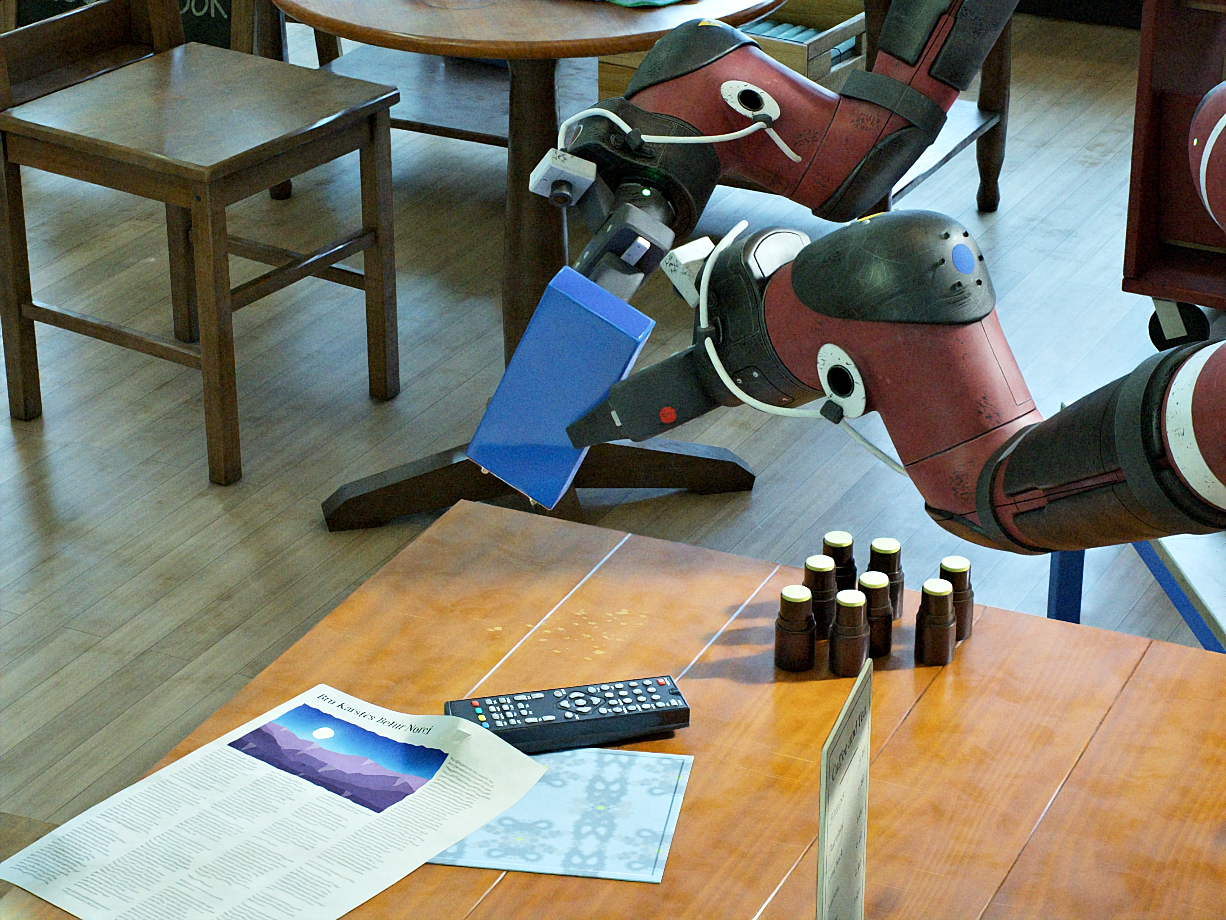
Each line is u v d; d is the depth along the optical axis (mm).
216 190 3894
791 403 1830
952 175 5164
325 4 3535
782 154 2187
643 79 2171
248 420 4258
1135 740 2002
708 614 2164
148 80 4177
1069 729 2015
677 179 2113
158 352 4054
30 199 5073
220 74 4200
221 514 3987
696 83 2159
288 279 4073
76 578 3822
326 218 4986
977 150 4967
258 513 3989
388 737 2003
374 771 1966
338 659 2106
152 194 3953
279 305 4644
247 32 5111
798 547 3894
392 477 3945
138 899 1834
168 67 4229
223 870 1862
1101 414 1561
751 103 2263
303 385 4368
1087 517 1595
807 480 4074
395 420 4256
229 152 3905
